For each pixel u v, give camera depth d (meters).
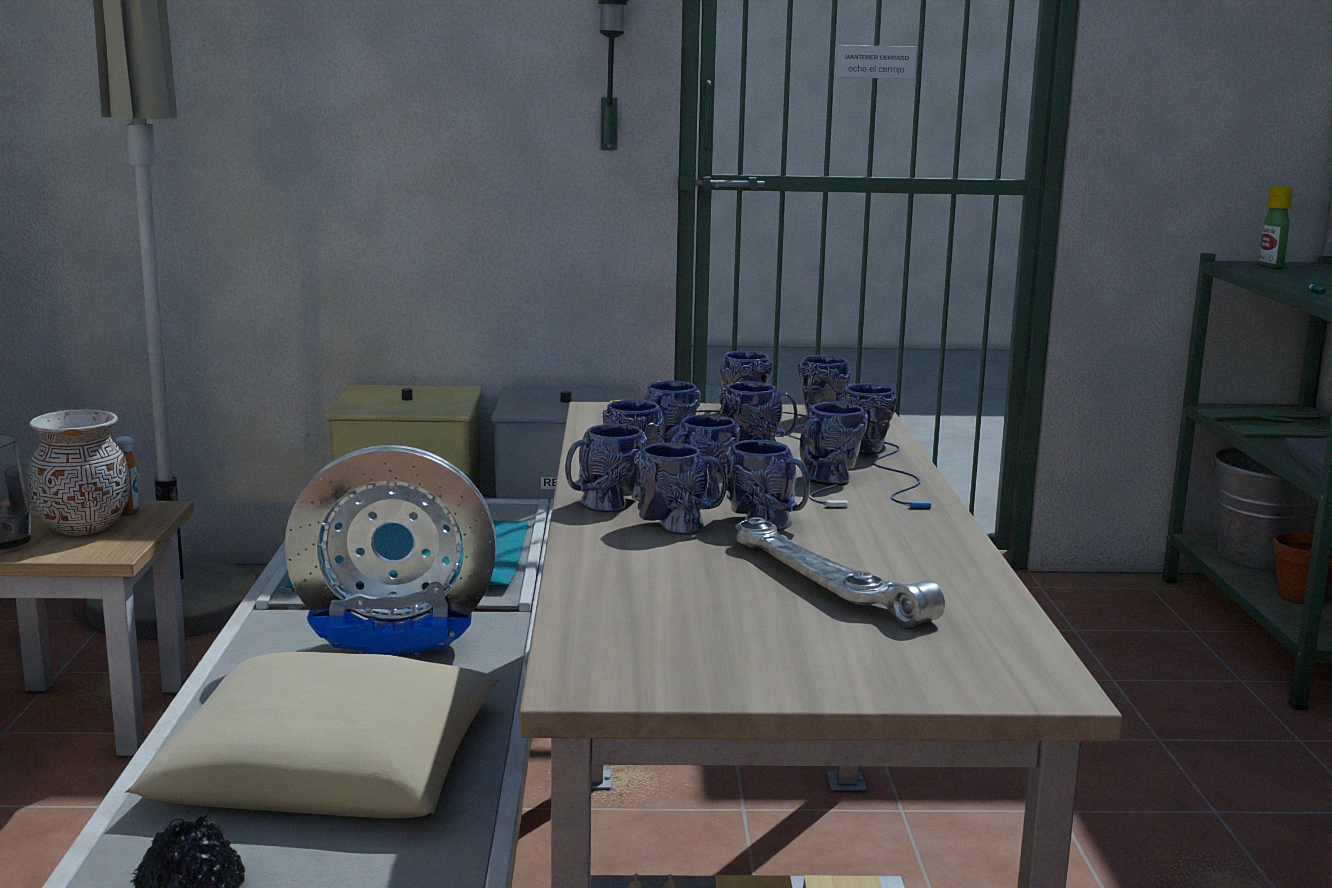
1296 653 3.190
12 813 2.662
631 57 3.634
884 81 6.757
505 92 3.648
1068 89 3.699
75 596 2.794
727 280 6.987
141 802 2.082
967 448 5.298
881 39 6.706
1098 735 1.432
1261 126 3.718
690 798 2.764
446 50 3.618
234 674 2.273
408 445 3.513
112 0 3.189
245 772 2.011
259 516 3.928
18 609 3.097
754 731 1.421
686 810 2.720
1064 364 3.872
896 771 2.885
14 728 2.990
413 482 2.525
